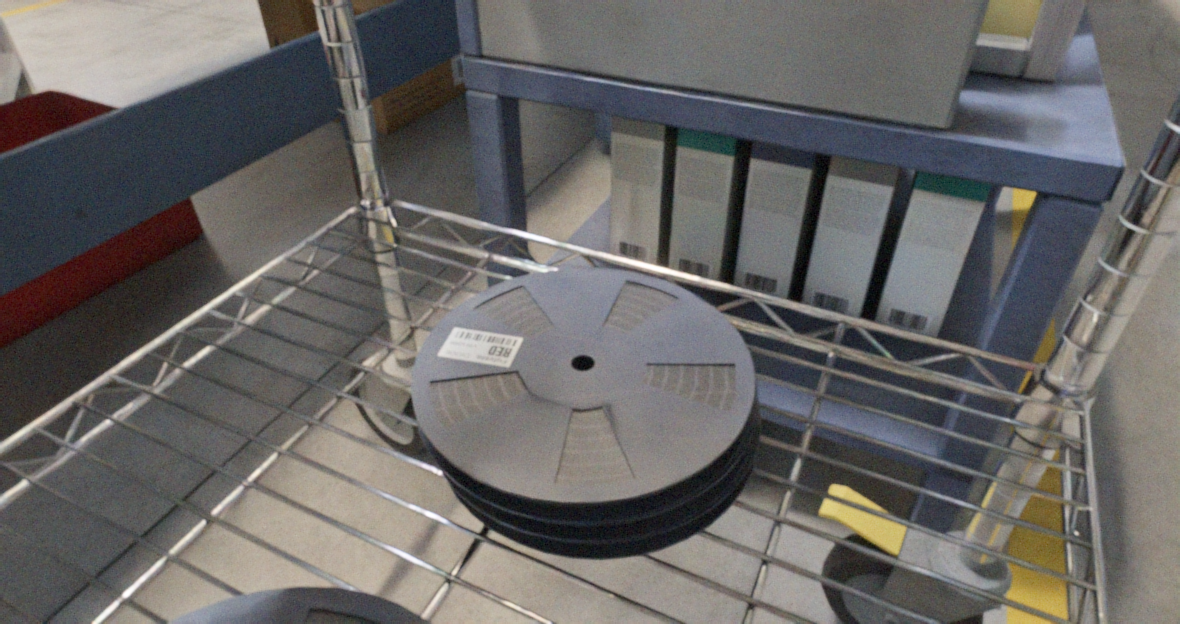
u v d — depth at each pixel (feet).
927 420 2.133
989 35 1.824
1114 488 2.499
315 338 3.180
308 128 3.551
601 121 4.455
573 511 1.054
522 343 1.292
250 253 3.735
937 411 2.162
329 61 1.745
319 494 2.502
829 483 2.524
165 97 2.845
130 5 7.606
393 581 2.234
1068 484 1.329
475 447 1.097
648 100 1.810
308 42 3.416
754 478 2.544
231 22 7.074
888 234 2.965
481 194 2.229
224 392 2.911
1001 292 1.716
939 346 1.514
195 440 2.706
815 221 2.761
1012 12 1.790
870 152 1.639
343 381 2.957
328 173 4.455
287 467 2.599
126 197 2.804
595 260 2.827
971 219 2.125
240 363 3.051
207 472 2.583
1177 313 3.277
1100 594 1.052
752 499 2.472
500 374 1.234
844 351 1.498
